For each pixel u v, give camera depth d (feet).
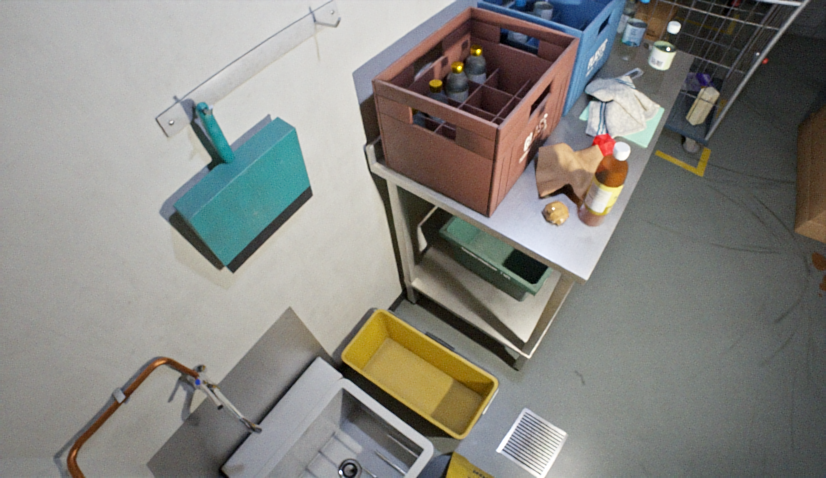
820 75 8.179
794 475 4.134
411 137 2.884
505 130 2.367
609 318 5.467
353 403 4.823
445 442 4.772
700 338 5.148
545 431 4.720
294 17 2.126
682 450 4.395
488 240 5.476
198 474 3.444
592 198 2.711
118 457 2.558
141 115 1.699
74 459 2.084
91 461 2.339
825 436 4.324
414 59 2.914
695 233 6.098
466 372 4.706
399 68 2.821
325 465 4.614
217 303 2.771
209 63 1.859
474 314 4.926
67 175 1.538
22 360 1.718
